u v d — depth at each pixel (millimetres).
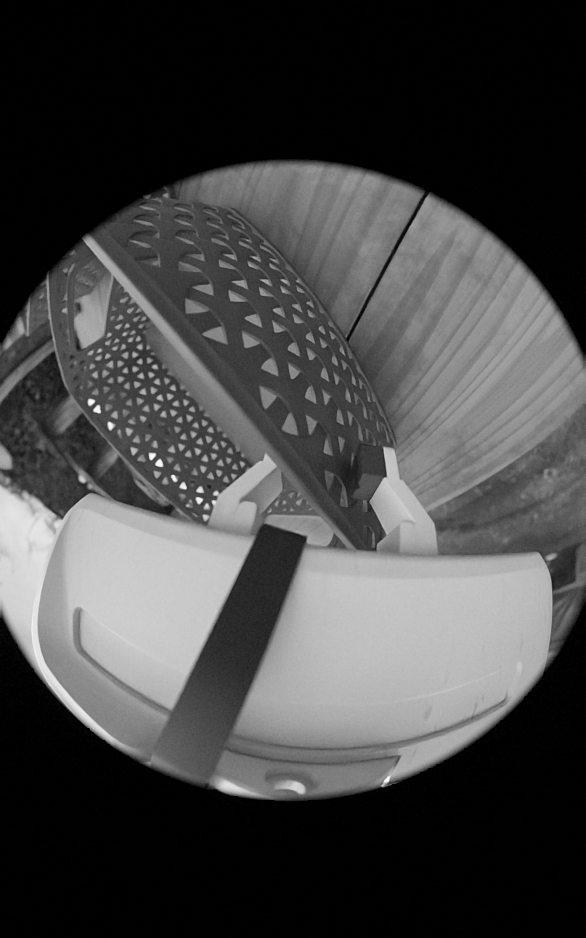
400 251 60
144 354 183
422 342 98
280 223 66
